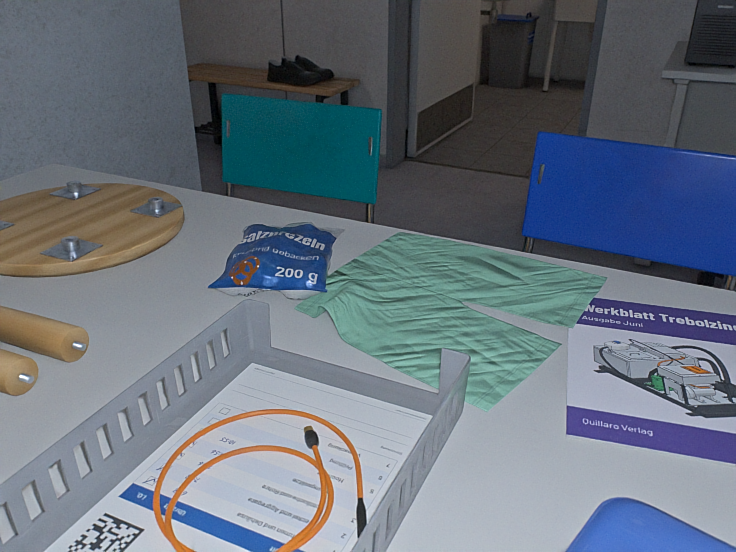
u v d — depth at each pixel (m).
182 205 1.149
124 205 1.087
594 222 1.245
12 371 0.669
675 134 2.679
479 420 0.655
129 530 0.529
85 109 1.517
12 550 0.506
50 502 0.531
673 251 1.198
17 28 1.333
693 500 0.567
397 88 3.474
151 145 1.724
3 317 0.752
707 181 1.145
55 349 0.717
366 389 0.691
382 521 0.483
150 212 1.056
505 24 5.227
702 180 1.148
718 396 0.686
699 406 0.672
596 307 0.844
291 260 0.871
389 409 0.661
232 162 1.550
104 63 1.539
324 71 3.407
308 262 0.869
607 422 0.649
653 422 0.650
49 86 1.422
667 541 0.436
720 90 2.676
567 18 5.013
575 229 1.264
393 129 3.534
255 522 0.536
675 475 0.592
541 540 0.528
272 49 3.640
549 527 0.540
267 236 0.920
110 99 1.575
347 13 3.379
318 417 0.642
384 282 0.901
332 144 1.451
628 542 0.435
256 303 0.727
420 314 0.828
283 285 0.844
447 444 0.624
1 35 1.306
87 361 0.739
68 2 1.425
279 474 0.582
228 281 0.850
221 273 0.927
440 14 3.684
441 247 1.001
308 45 3.541
